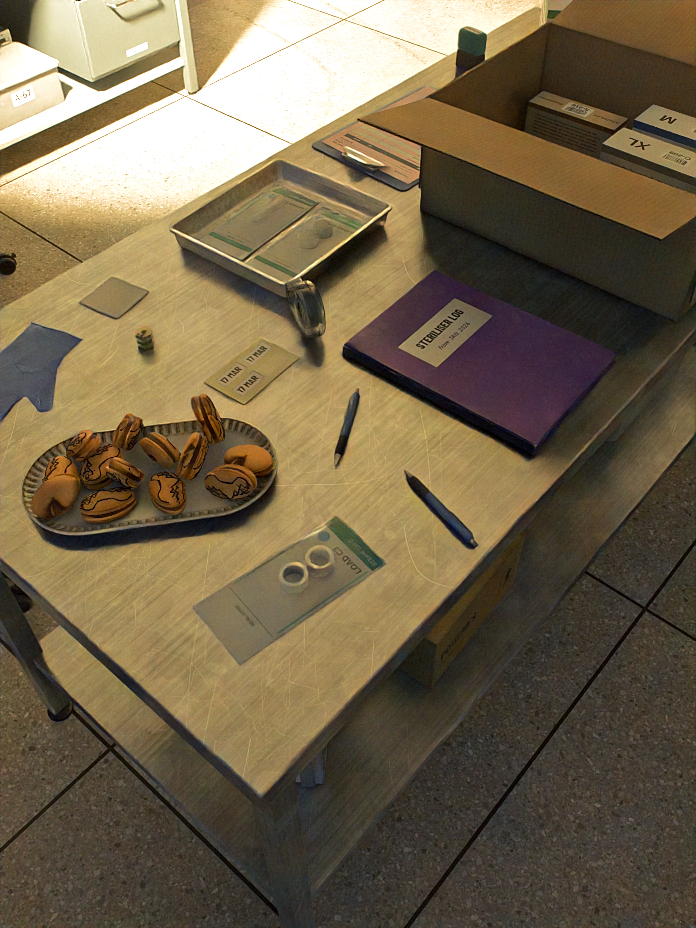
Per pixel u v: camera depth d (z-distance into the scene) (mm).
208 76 3770
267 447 1086
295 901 1248
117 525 1013
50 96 3273
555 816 1688
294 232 1412
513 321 1240
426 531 1017
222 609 948
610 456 1978
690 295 1241
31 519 1035
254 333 1254
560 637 1946
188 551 1002
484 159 1136
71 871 1630
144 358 1221
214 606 951
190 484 1059
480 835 1666
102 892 1605
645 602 2004
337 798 1474
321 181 1472
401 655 933
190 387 1181
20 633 1585
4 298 2766
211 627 934
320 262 1308
